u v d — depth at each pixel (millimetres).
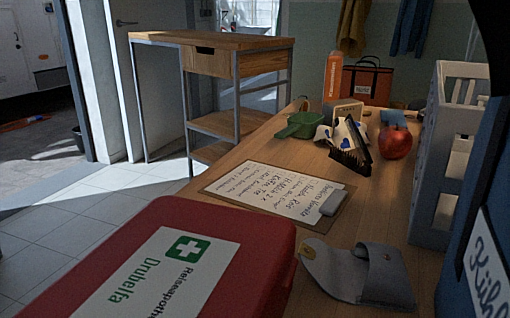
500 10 219
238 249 334
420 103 2360
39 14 3564
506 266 198
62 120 3764
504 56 232
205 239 347
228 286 290
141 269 307
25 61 3504
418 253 467
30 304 272
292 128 809
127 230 361
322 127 809
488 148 265
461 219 333
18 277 1610
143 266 311
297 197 593
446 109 401
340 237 499
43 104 4353
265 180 649
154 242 342
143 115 2606
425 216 459
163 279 296
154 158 2792
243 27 8985
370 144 817
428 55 2459
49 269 1659
